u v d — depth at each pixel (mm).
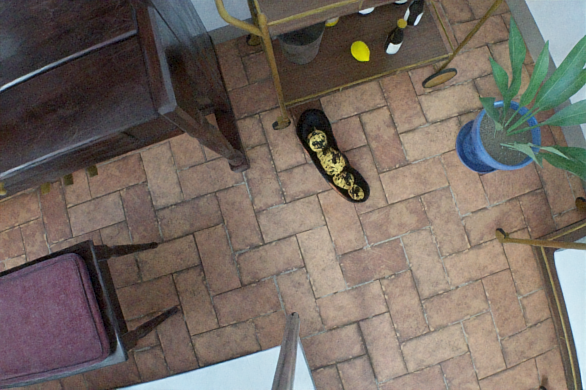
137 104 602
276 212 1364
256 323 1318
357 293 1321
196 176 1390
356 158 1380
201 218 1370
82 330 834
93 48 612
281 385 714
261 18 638
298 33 1214
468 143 1267
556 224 1327
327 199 1365
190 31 950
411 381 1277
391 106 1400
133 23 611
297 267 1338
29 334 831
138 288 1346
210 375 1079
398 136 1386
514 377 1264
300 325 1314
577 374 1032
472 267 1319
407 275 1324
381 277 1327
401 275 1324
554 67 1299
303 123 1378
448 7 1444
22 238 1383
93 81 610
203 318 1326
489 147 1168
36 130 603
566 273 1052
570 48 1182
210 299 1334
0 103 613
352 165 1377
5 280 853
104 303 876
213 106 1287
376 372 1285
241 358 1083
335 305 1319
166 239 1364
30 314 836
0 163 599
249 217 1365
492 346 1282
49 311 835
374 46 1204
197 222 1369
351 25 1215
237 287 1336
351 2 677
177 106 606
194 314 1329
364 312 1312
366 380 1283
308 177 1377
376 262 1332
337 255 1341
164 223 1372
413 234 1340
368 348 1297
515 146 1017
